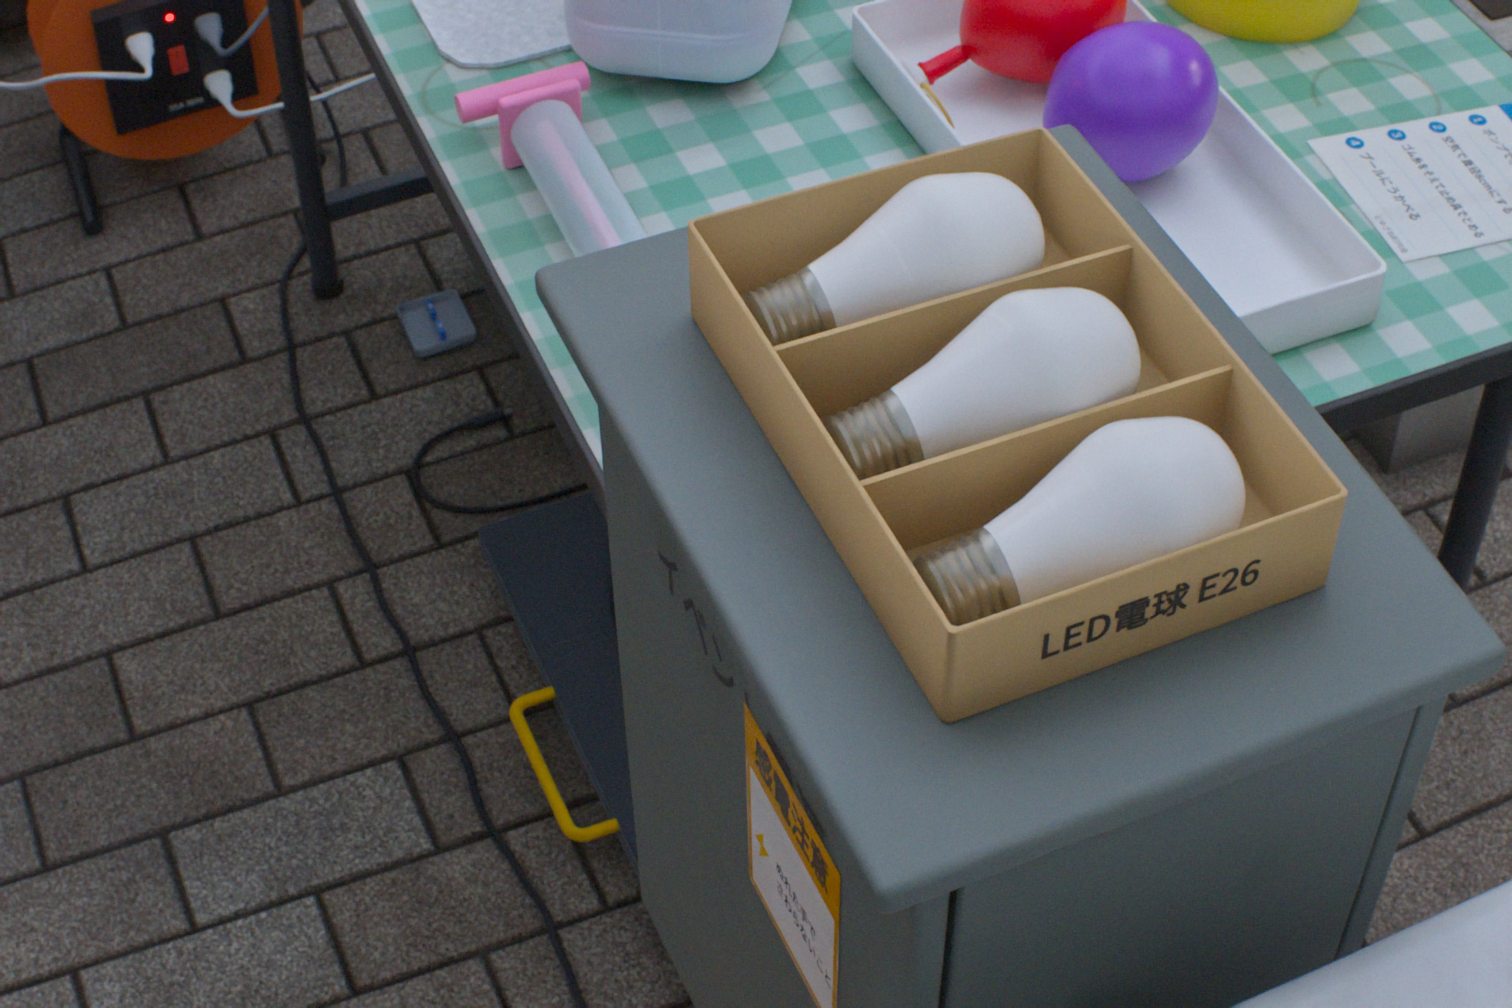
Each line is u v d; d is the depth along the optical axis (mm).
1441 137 1204
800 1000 811
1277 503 695
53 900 1705
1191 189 1166
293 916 1700
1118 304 751
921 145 1187
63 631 1892
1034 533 648
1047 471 693
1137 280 739
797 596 682
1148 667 663
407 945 1683
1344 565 689
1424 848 1736
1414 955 692
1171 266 784
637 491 807
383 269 2206
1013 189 732
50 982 1653
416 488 2009
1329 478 660
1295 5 1240
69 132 2335
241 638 1888
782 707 654
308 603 1914
